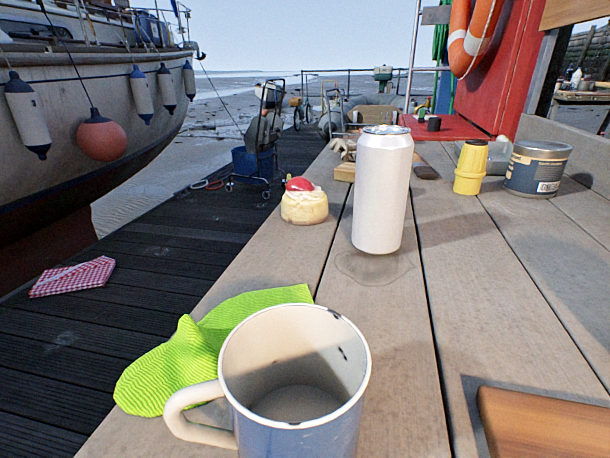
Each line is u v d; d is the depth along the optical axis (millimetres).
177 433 173
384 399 238
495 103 1069
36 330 1502
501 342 284
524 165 576
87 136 2312
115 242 2269
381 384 250
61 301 1690
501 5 998
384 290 355
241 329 198
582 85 3326
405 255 420
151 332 1474
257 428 149
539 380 249
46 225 2891
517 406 214
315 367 234
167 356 273
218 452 207
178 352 272
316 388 242
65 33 2732
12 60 1875
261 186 3302
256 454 162
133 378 254
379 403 235
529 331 295
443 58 1945
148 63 3169
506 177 620
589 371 255
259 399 234
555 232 469
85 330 1495
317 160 865
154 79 3319
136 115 3112
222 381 161
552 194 584
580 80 3637
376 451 206
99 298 1707
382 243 403
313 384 243
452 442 215
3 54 1797
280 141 5368
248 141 2862
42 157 2051
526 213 530
